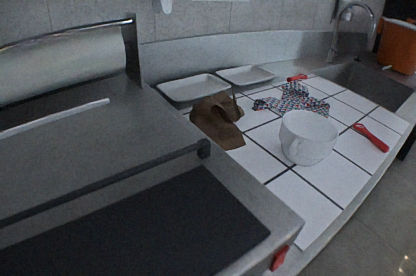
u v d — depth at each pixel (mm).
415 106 794
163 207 252
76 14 501
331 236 333
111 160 311
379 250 1170
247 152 494
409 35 1043
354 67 1255
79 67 407
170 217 242
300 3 958
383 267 1074
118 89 512
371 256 1144
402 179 1684
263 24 902
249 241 222
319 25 1134
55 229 213
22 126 350
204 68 829
